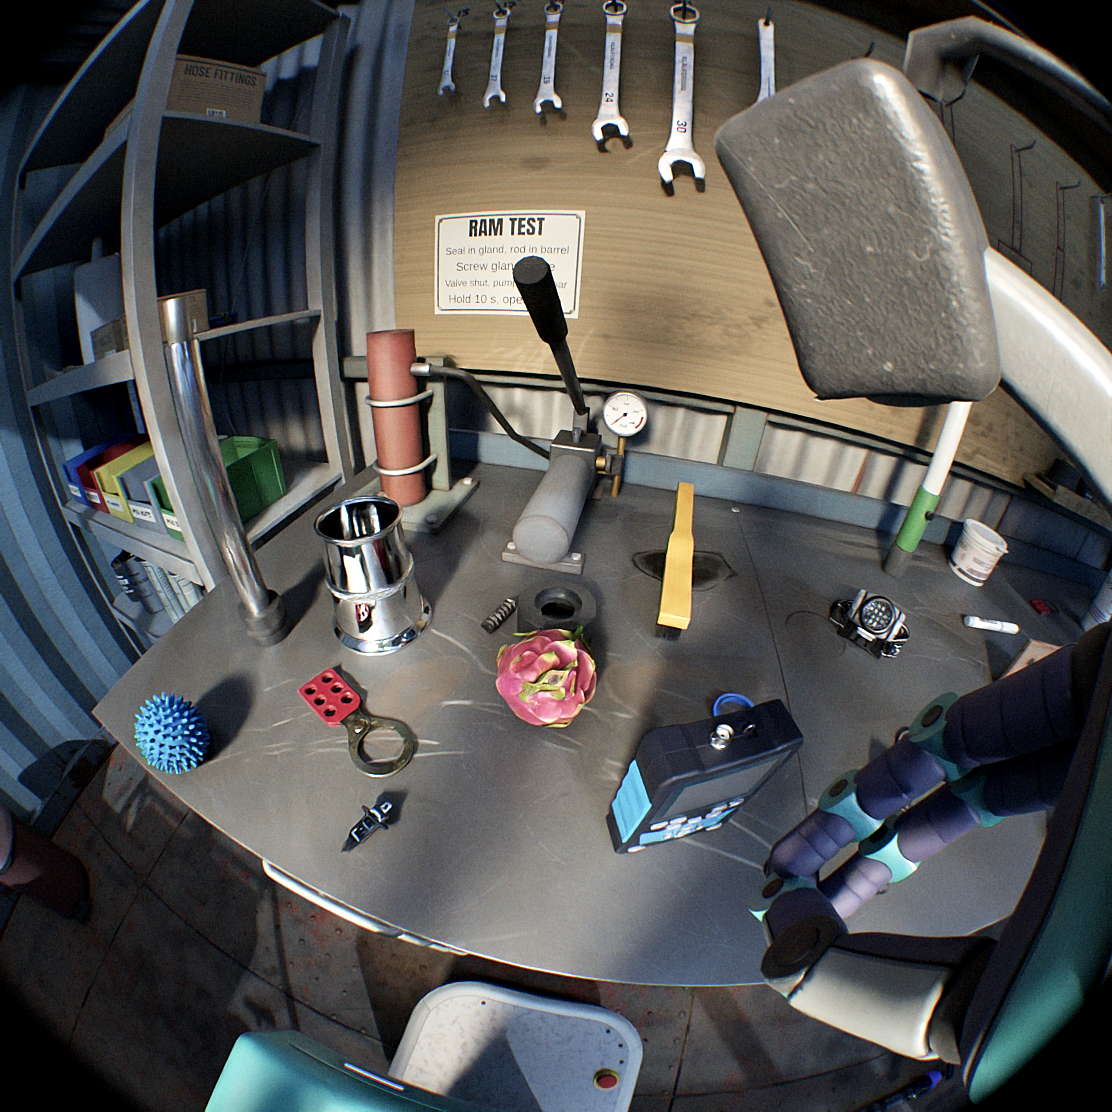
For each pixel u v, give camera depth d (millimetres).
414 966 621
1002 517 599
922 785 56
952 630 417
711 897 202
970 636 404
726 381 583
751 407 625
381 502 382
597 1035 393
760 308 511
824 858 65
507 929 187
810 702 342
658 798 173
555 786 280
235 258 688
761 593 486
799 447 681
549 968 166
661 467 698
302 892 251
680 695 355
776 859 71
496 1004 447
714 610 456
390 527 337
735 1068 358
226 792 230
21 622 558
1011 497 570
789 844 71
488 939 180
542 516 459
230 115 300
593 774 289
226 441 672
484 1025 406
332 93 399
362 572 337
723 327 541
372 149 529
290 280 701
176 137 240
